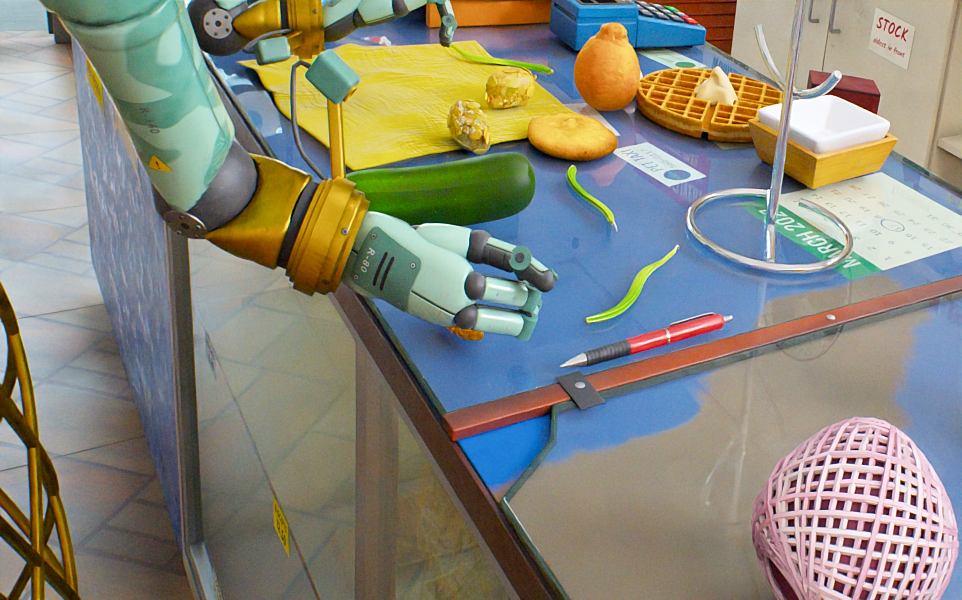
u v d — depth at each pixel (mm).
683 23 1367
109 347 2277
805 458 506
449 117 975
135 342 1865
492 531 584
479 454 617
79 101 2204
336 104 652
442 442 635
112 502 1889
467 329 650
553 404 660
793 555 483
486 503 587
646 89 1154
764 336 767
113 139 1816
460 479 616
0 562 1743
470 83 1135
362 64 1141
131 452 2006
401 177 808
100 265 2215
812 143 1001
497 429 640
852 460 500
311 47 1002
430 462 678
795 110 1080
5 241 2586
